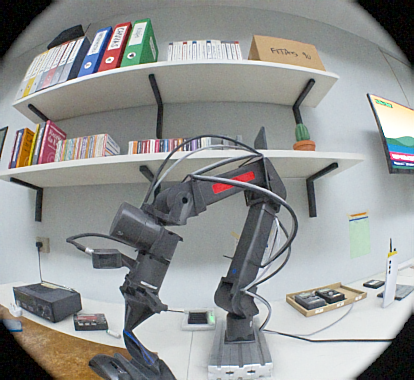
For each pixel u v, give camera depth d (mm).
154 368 289
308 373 252
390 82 1035
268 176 489
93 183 822
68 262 796
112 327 508
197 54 743
